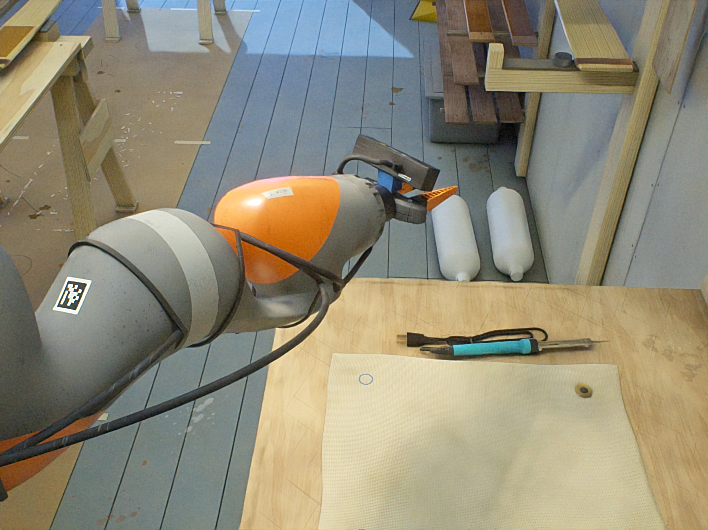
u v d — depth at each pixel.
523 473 1.014
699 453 1.041
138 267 0.636
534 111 2.863
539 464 1.025
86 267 0.636
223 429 2.115
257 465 1.024
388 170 0.937
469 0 2.903
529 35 2.655
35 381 0.556
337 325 1.230
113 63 3.886
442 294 1.288
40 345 0.572
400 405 1.103
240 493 1.959
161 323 0.641
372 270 2.640
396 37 4.144
